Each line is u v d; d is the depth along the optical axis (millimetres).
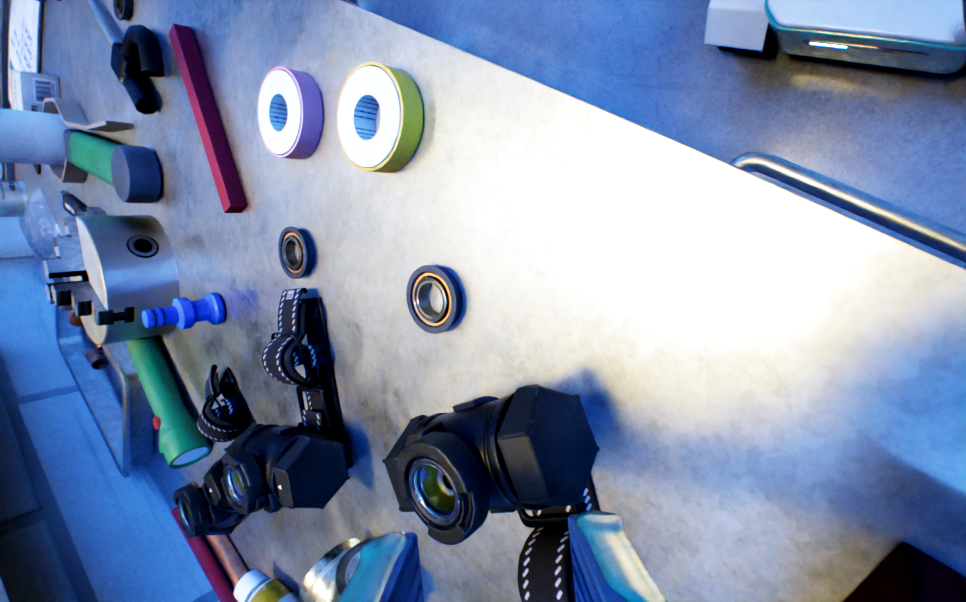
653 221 164
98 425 590
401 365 259
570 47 1101
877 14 609
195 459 453
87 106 530
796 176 215
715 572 170
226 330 390
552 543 190
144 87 396
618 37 1031
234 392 397
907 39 601
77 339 683
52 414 621
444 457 150
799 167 215
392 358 262
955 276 119
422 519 166
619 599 82
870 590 133
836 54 722
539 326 200
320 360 290
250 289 352
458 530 151
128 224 424
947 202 754
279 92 266
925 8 580
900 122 773
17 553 476
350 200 263
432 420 191
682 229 159
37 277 822
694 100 959
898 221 195
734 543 164
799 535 151
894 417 131
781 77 863
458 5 1273
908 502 132
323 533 343
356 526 314
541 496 145
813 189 212
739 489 160
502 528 232
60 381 667
